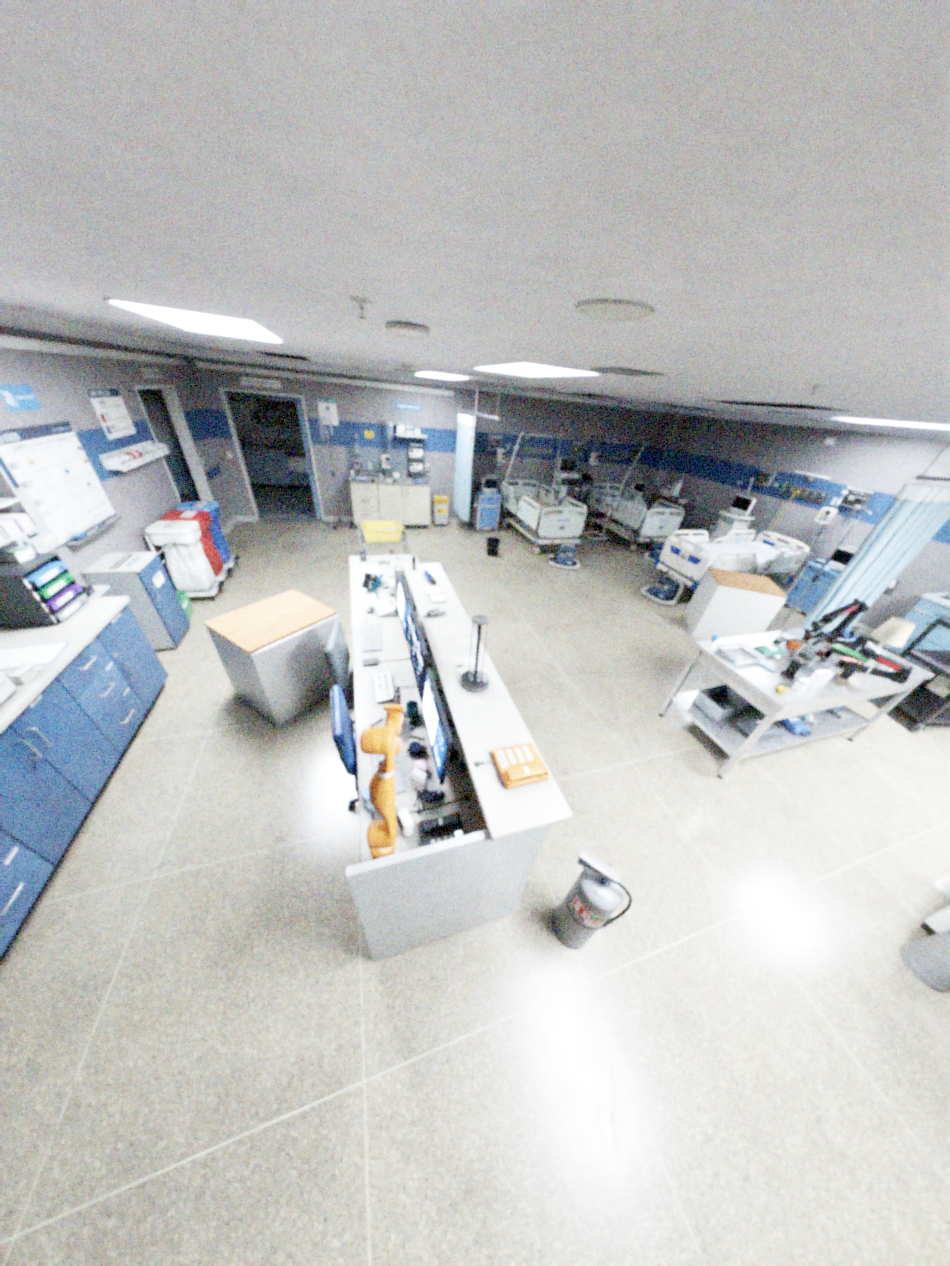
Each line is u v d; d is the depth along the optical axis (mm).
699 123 308
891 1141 1478
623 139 336
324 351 3276
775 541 6121
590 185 411
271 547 5931
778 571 5687
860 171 342
